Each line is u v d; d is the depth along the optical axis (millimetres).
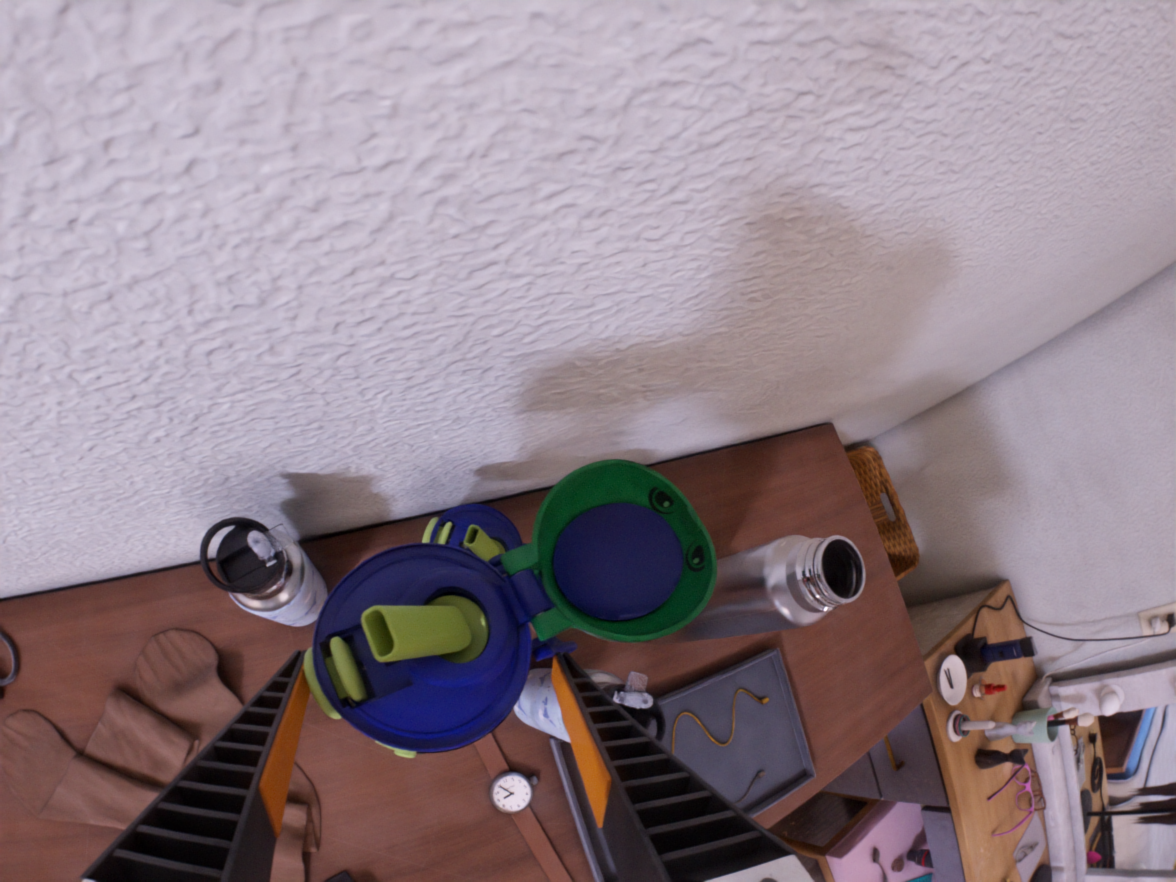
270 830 94
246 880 72
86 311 124
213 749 99
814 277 298
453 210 162
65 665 311
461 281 200
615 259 221
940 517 1235
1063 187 260
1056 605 958
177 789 83
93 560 315
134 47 66
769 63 137
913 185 225
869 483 1352
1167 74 145
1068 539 927
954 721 811
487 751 450
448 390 286
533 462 480
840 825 1445
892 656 693
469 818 419
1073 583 919
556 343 278
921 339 525
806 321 365
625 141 156
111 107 75
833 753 593
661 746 133
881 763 947
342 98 107
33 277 99
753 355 399
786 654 623
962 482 1166
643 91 138
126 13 58
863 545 749
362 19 89
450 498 503
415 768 421
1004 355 858
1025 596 1032
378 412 280
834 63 141
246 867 74
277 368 205
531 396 335
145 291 132
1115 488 818
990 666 928
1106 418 823
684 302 280
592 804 129
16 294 99
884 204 237
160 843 67
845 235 258
